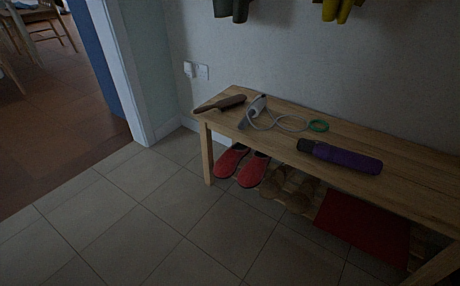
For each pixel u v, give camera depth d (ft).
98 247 3.197
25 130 5.162
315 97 3.184
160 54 4.192
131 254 3.130
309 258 3.116
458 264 2.113
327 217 3.118
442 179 2.266
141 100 4.172
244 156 4.021
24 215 3.558
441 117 2.487
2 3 10.845
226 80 3.937
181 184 4.051
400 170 2.352
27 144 4.806
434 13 2.103
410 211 2.053
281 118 3.036
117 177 4.156
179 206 3.711
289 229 3.431
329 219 3.096
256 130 2.834
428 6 2.101
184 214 3.602
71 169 4.290
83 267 2.998
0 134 5.045
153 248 3.195
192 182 4.088
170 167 4.357
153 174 4.220
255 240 3.298
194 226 3.451
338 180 2.324
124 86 3.955
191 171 4.288
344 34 2.592
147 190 3.945
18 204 3.706
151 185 4.028
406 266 2.652
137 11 3.551
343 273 2.977
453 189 2.174
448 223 1.916
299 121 2.989
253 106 2.935
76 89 6.631
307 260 3.096
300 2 2.673
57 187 3.973
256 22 3.098
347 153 2.297
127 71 3.736
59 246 3.201
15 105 5.944
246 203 3.772
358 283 2.890
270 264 3.051
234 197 3.855
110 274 2.938
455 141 2.530
